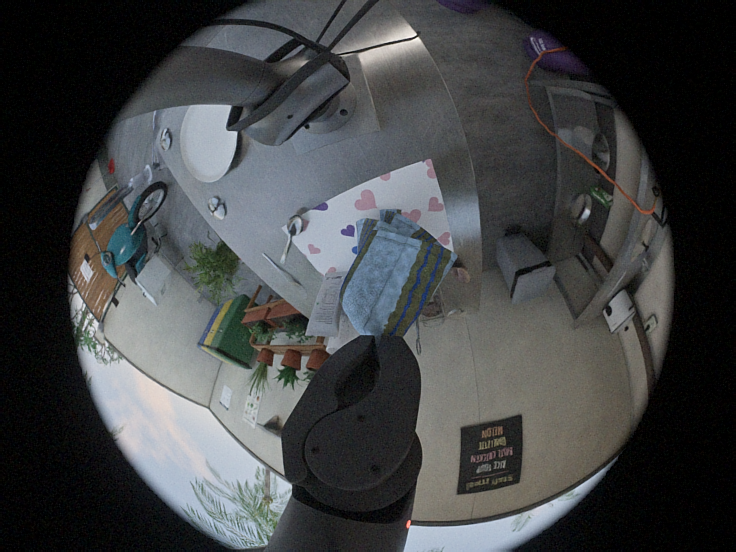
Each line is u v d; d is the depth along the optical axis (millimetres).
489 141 635
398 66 123
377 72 135
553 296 876
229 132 183
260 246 419
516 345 870
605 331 413
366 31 68
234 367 2065
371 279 185
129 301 812
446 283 467
